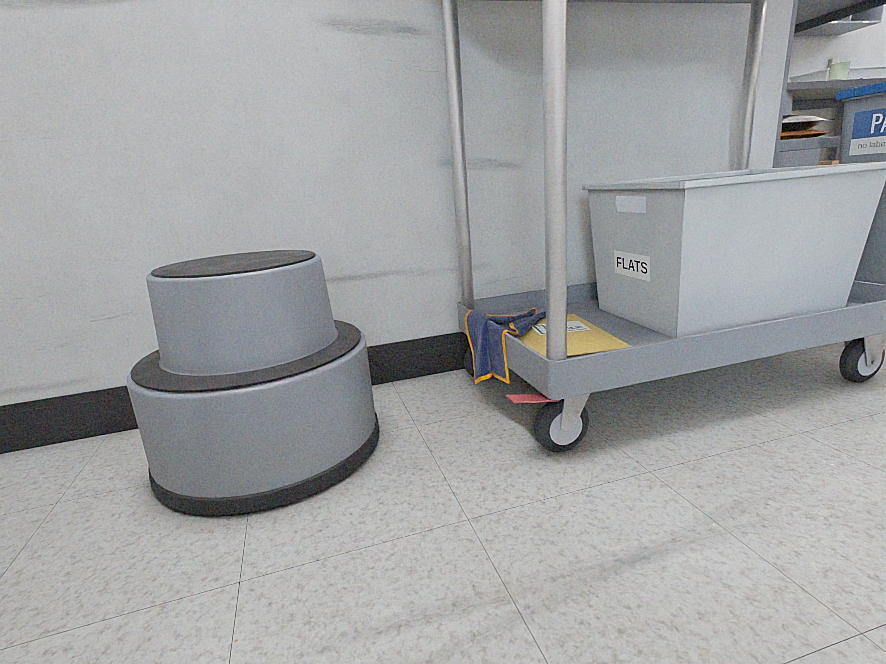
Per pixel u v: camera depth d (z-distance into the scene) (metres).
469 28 1.070
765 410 0.950
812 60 4.072
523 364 0.853
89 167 0.937
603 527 0.672
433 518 0.714
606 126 1.220
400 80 1.056
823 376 1.076
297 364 0.764
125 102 0.928
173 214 0.996
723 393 1.031
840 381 1.048
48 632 0.579
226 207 1.020
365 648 0.524
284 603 0.589
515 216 1.210
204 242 1.024
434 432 0.958
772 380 1.074
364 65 1.028
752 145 1.358
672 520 0.676
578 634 0.521
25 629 0.586
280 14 0.964
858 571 0.577
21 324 0.969
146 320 1.030
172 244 1.009
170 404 0.709
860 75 3.814
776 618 0.525
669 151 1.289
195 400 0.699
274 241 1.063
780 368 1.132
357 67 1.026
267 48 0.971
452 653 0.511
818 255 0.969
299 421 0.748
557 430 0.832
